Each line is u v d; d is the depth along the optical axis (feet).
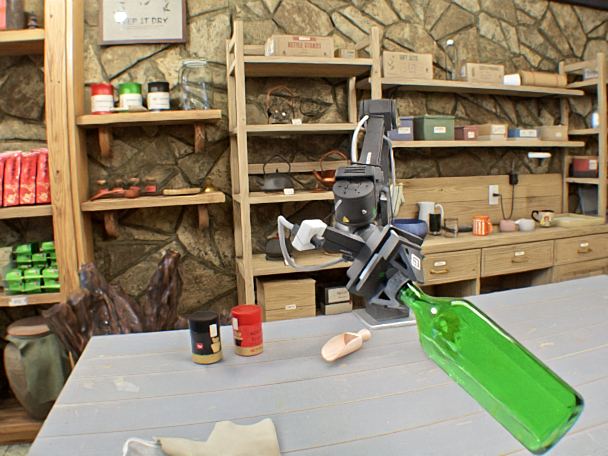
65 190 6.338
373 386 2.905
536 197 9.616
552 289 4.712
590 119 9.267
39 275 6.463
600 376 2.729
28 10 6.803
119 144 7.428
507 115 9.401
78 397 2.780
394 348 3.496
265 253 7.567
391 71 7.794
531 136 8.872
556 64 9.638
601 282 4.815
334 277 8.665
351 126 7.139
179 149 7.730
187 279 7.931
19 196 6.302
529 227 8.297
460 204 9.105
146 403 2.736
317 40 7.166
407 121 8.081
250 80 7.923
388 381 2.961
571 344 3.276
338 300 8.202
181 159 7.744
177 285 6.630
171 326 6.804
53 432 2.359
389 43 8.454
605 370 2.800
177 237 7.895
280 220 2.025
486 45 9.062
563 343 3.311
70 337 5.620
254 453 2.098
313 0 8.029
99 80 7.247
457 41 8.846
